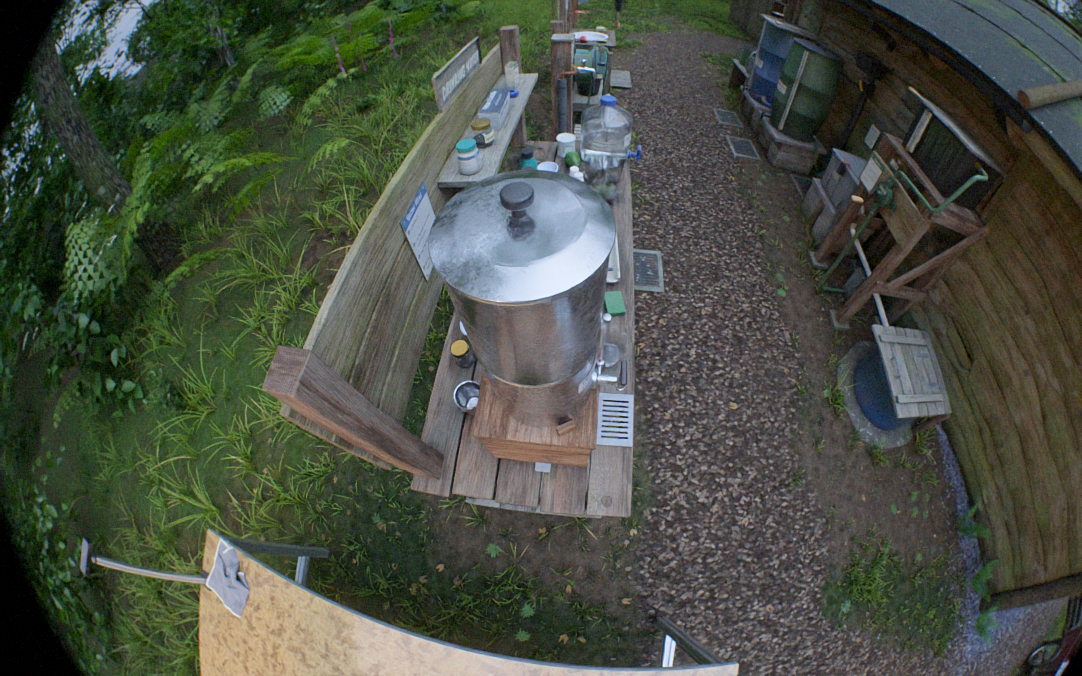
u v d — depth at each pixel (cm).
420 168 80.9
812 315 214.9
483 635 123.8
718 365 196.5
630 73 417.5
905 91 161.1
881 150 151.4
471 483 90.1
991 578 89.2
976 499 125.3
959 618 88.1
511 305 37.0
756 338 205.6
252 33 587.9
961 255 138.6
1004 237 102.4
